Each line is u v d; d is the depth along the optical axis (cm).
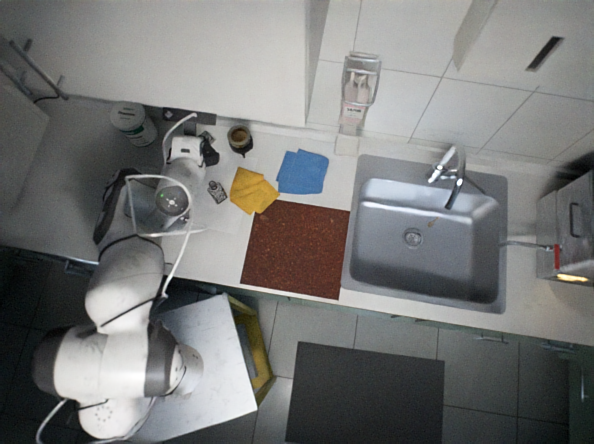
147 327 61.1
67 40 62.0
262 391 140.5
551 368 204.6
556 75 78.4
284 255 131.6
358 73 99.6
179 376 102.3
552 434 195.0
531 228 134.4
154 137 142.8
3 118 124.9
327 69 108.4
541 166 135.9
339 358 206.1
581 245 107.3
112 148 143.9
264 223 135.0
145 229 133.6
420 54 96.9
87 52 64.3
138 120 130.1
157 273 67.3
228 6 50.1
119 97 76.9
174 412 117.6
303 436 195.0
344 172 140.7
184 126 92.4
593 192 106.7
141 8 52.8
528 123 115.6
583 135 116.1
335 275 129.6
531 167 136.2
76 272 150.4
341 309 189.1
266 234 133.8
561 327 124.4
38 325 211.8
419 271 150.0
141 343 59.1
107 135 145.5
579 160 129.6
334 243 132.8
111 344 57.9
